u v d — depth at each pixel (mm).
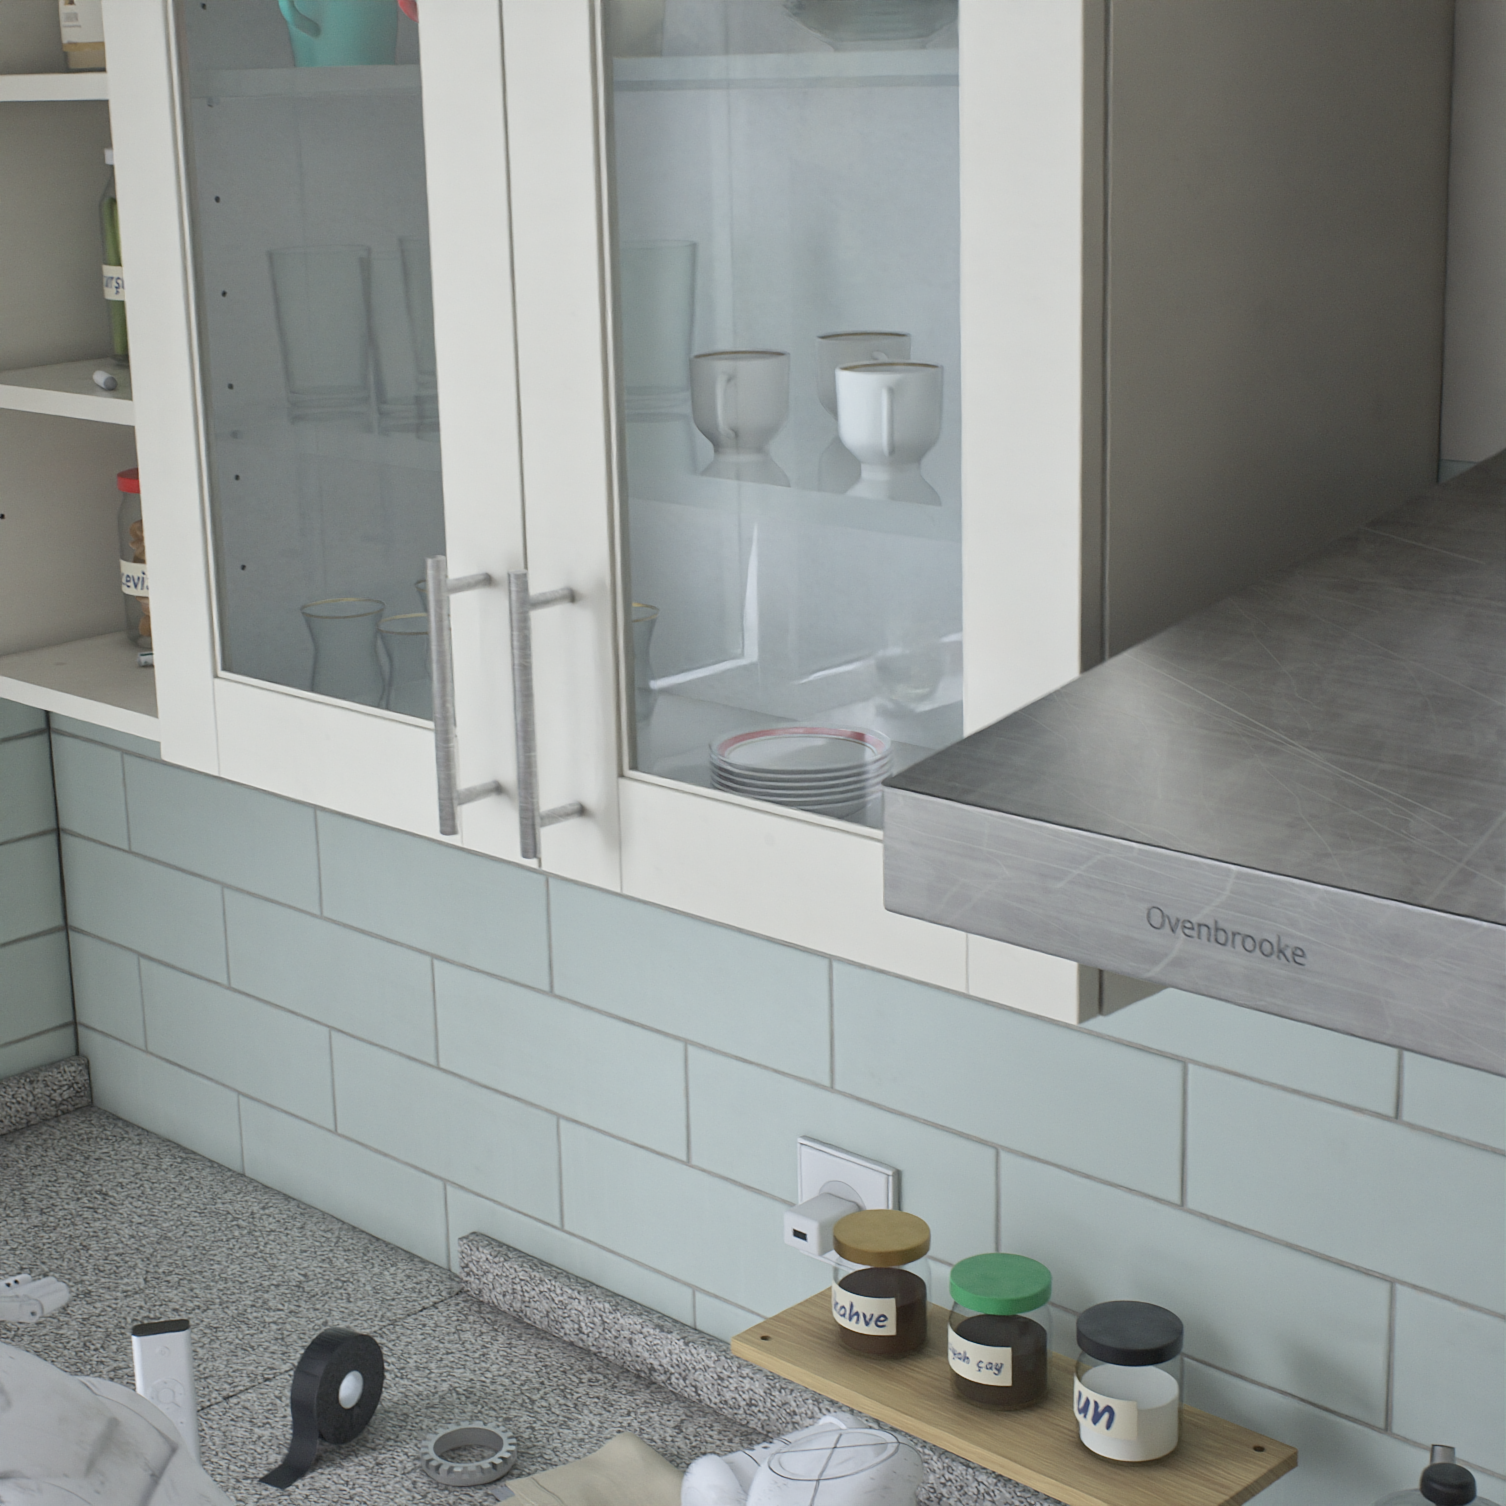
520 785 1520
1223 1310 1703
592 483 1493
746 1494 1328
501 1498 1935
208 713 1816
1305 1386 1667
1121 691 1153
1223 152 1289
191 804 2464
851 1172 1911
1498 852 991
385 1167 2348
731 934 1969
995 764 1150
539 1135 2180
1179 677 1145
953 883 1152
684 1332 2074
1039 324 1249
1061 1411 1683
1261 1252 1672
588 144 1444
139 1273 2321
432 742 1643
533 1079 2172
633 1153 2098
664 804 1500
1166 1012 1690
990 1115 1816
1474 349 1452
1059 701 1165
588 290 1466
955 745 1171
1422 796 1030
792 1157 1967
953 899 1154
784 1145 1971
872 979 1872
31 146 2091
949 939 1363
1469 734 1046
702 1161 2041
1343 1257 1628
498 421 1541
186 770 2462
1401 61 1391
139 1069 2622
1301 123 1333
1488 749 1035
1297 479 1378
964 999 1814
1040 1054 1773
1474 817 1010
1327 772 1062
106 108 2134
